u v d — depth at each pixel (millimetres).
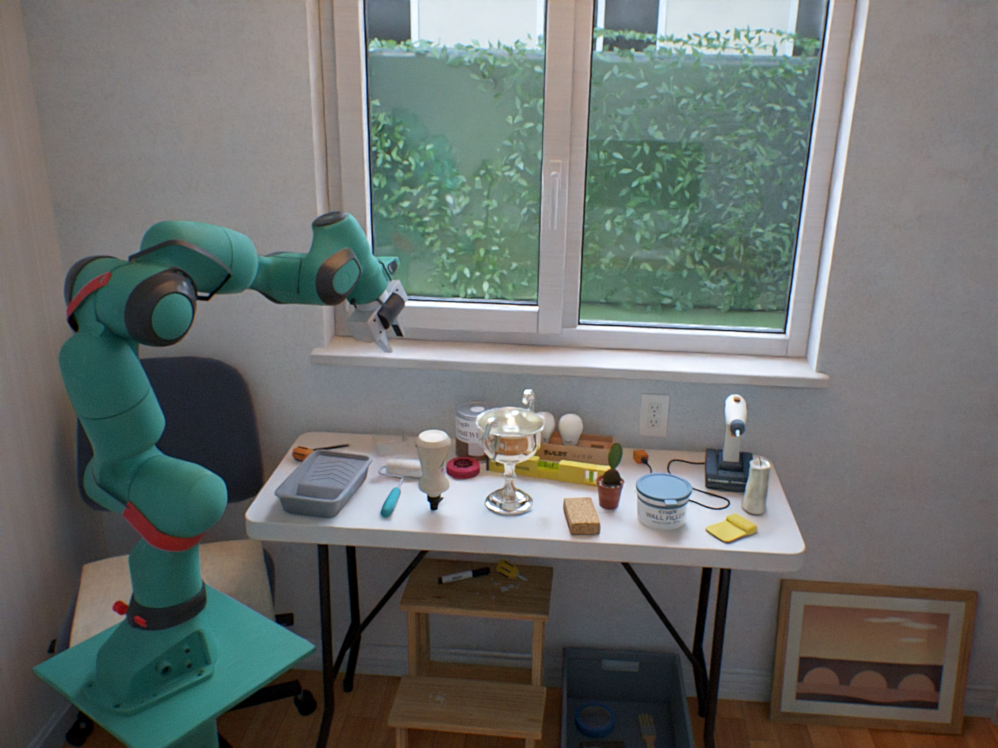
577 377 2297
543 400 2326
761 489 2014
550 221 2191
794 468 2340
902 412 2265
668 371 2232
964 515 2350
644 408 2306
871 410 2269
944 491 2331
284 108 2117
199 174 2187
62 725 2370
